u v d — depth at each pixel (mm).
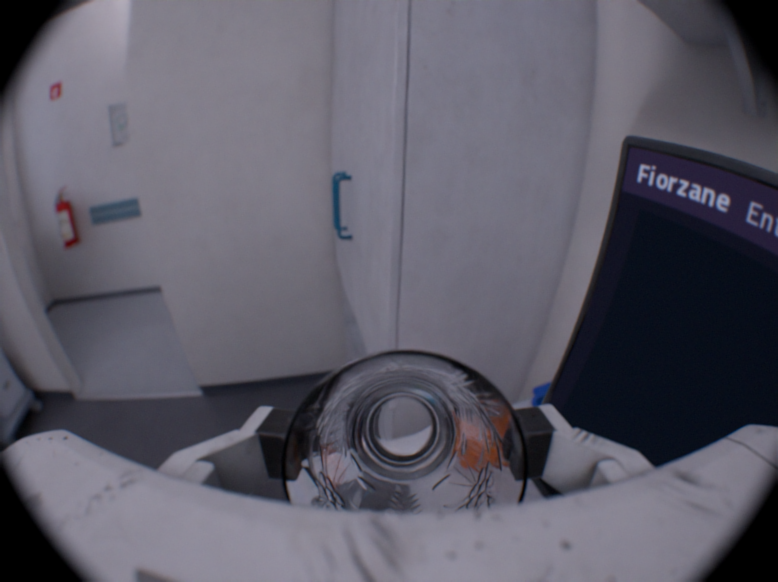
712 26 159
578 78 424
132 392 1329
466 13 334
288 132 1046
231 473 66
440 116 399
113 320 1910
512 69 391
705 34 185
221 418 1302
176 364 1596
